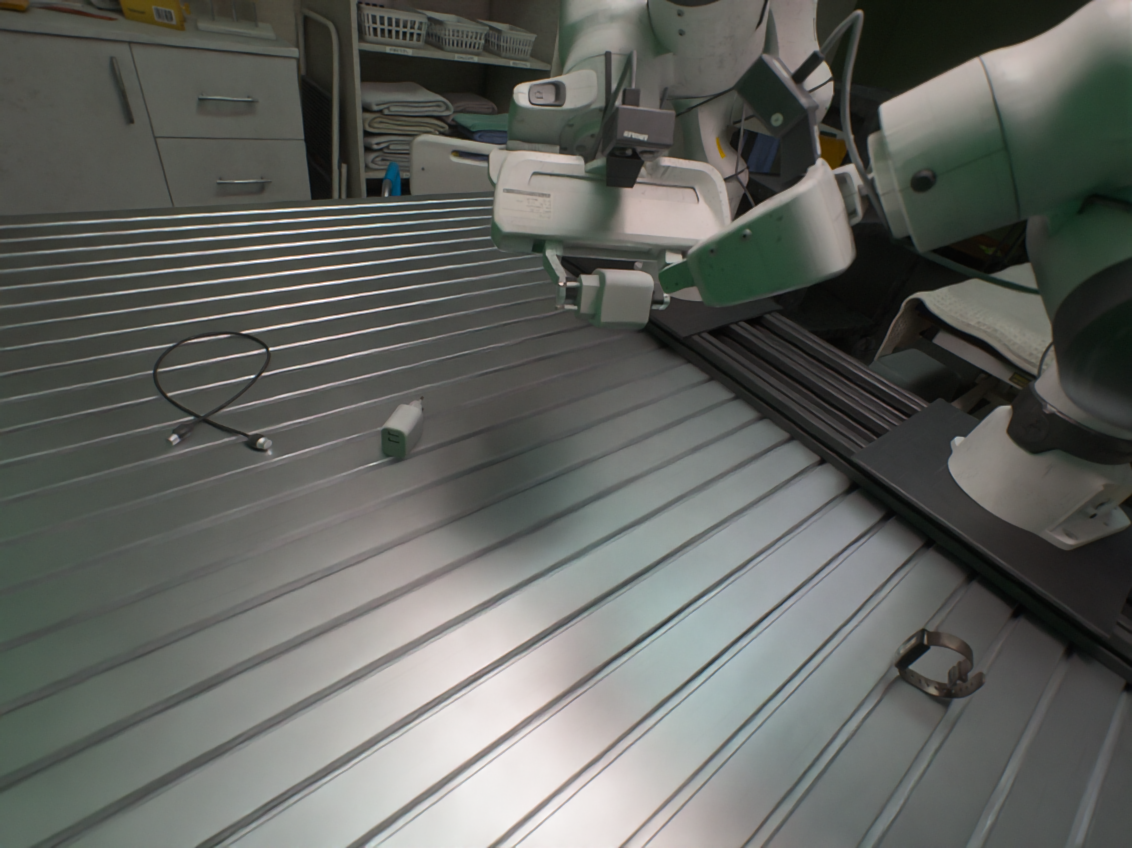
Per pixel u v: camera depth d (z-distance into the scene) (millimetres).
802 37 742
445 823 371
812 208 271
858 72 4213
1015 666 554
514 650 475
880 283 3565
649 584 551
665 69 464
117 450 561
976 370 2795
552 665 469
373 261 984
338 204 1155
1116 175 256
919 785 447
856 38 306
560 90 429
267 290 846
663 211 447
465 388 745
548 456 670
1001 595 627
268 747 386
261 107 1790
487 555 544
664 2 406
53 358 648
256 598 469
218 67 1668
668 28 427
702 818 401
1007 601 621
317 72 2044
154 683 405
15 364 629
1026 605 617
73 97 1524
